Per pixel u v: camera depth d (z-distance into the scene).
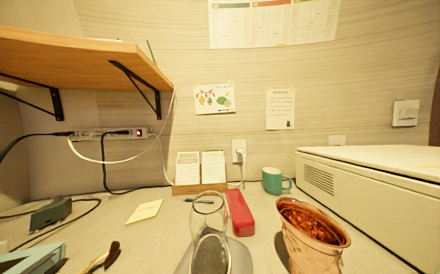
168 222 0.303
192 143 0.504
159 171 0.506
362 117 0.516
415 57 0.509
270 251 0.227
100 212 0.370
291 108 0.506
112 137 0.467
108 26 0.477
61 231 0.323
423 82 0.514
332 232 0.179
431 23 0.505
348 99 0.511
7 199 0.465
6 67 0.363
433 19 0.504
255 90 0.500
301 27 0.492
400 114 0.509
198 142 0.504
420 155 0.296
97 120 0.491
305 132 0.513
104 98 0.488
